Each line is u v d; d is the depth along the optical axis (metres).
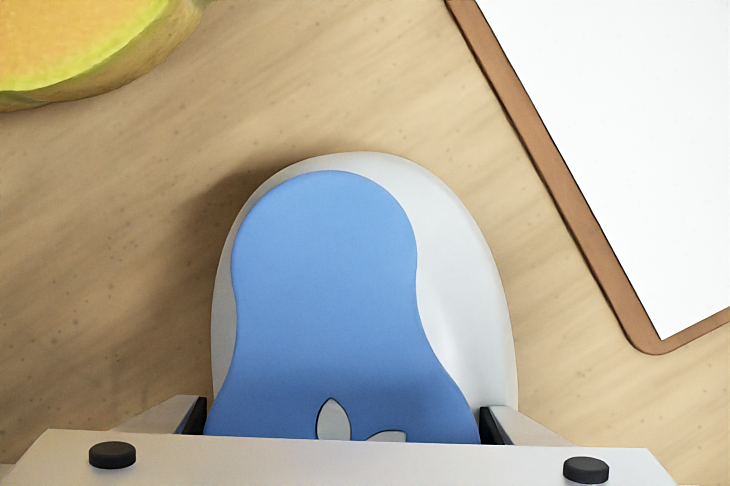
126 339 0.296
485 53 0.286
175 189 0.298
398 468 0.130
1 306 0.303
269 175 0.294
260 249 0.217
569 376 0.275
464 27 0.287
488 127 0.286
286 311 0.213
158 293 0.296
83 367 0.297
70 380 0.297
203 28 0.303
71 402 0.296
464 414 0.203
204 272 0.294
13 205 0.306
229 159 0.297
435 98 0.289
